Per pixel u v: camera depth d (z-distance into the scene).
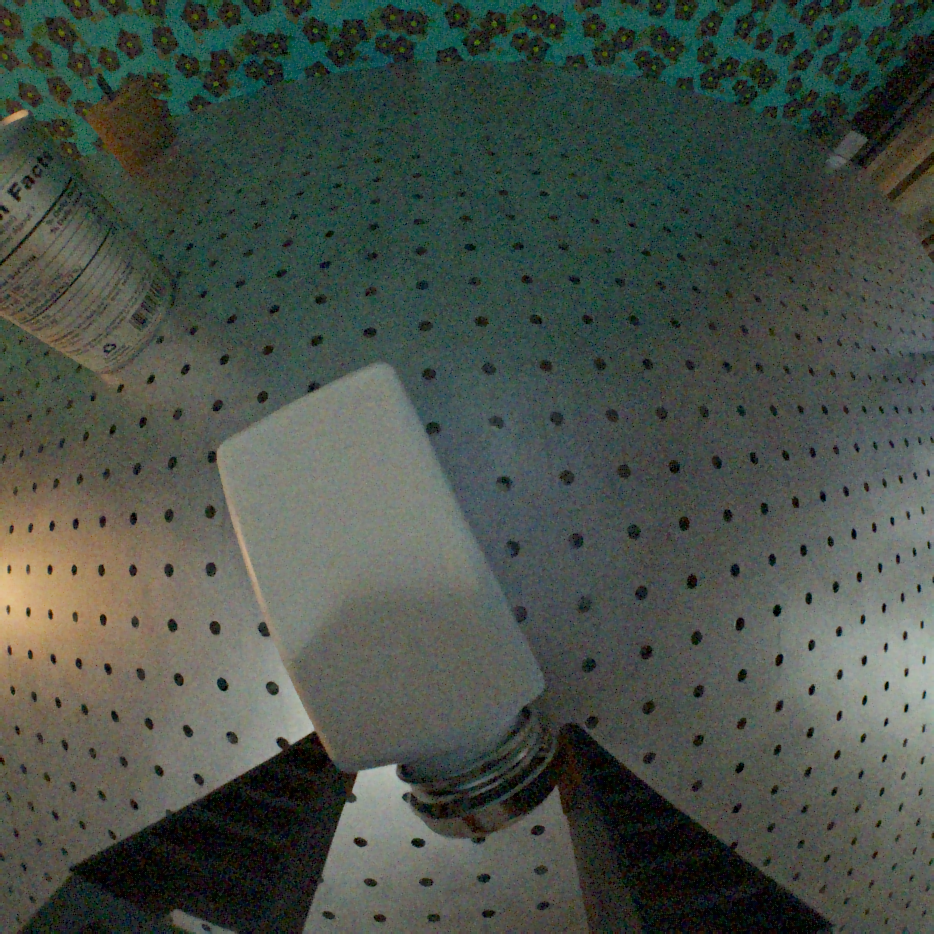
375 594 0.077
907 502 0.149
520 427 0.150
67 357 0.156
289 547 0.080
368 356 0.155
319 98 0.215
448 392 0.152
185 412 0.148
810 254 0.190
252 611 0.131
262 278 0.165
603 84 0.233
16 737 0.104
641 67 0.232
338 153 0.191
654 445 0.150
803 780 0.115
